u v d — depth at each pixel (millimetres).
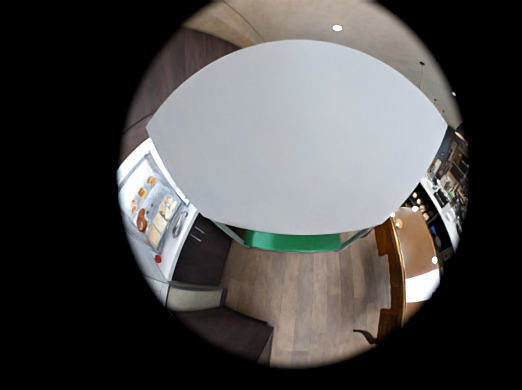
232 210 386
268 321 468
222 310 386
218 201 353
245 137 186
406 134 145
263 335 244
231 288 691
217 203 365
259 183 266
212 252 704
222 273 803
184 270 316
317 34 965
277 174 244
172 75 234
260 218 403
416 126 124
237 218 435
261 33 882
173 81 273
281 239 1048
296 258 1062
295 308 608
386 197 298
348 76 110
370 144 179
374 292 562
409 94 90
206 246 645
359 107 138
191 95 115
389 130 152
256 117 162
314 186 264
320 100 141
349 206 325
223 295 560
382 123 147
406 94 93
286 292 753
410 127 132
